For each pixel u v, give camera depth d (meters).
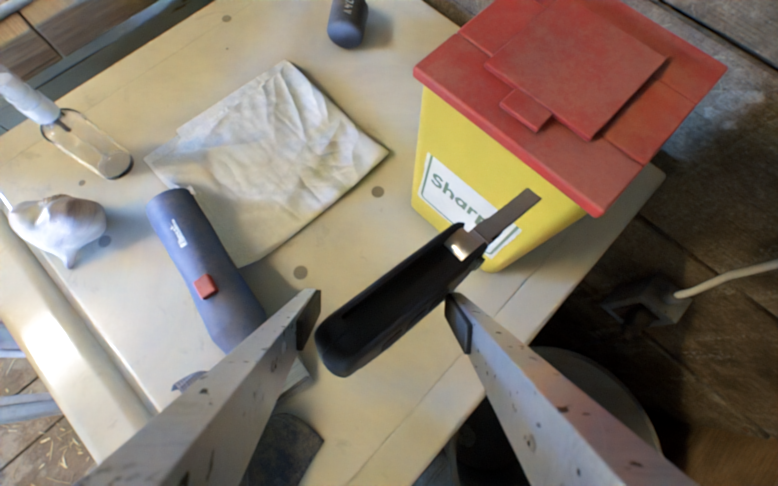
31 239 0.300
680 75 0.188
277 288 0.330
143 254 0.339
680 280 0.507
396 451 0.288
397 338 0.120
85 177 0.365
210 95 0.399
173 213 0.308
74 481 1.008
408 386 0.304
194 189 0.342
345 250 0.342
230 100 0.394
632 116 0.180
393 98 0.400
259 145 0.374
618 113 0.180
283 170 0.365
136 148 0.376
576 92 0.179
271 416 0.273
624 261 0.564
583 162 0.171
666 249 0.487
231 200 0.352
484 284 0.333
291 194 0.356
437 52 0.192
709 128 0.346
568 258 0.341
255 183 0.360
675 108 0.181
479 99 0.182
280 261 0.338
